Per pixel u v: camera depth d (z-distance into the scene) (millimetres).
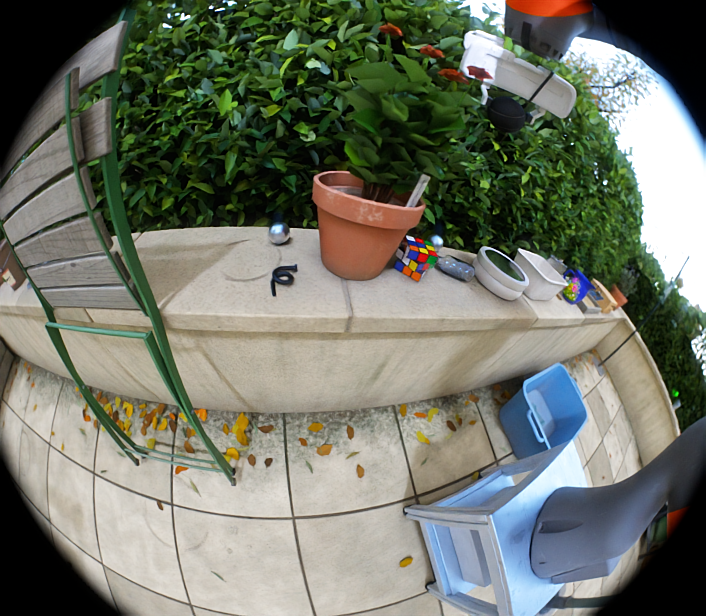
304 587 272
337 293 339
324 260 364
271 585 252
